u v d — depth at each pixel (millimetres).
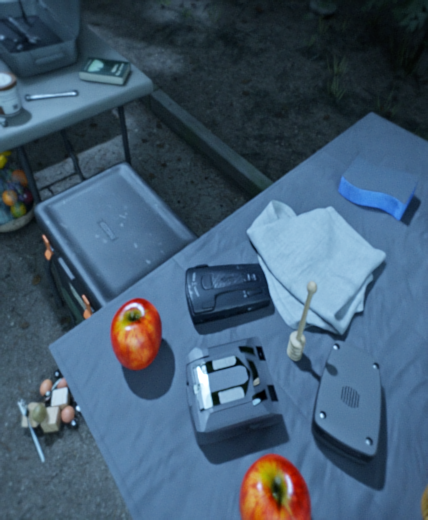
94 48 1506
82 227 1126
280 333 497
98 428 414
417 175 724
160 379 451
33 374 1499
